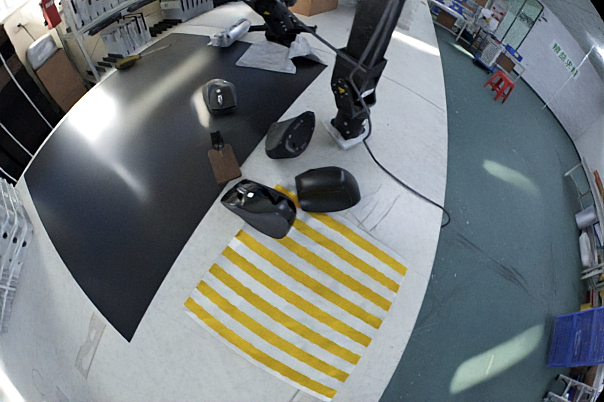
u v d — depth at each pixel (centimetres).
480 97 211.1
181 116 40.8
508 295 99.9
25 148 75.0
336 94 33.3
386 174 39.5
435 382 77.4
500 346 83.7
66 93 89.8
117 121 39.5
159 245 29.9
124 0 78.7
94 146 36.2
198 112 41.5
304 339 26.9
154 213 31.8
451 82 207.2
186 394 21.3
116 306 24.8
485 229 120.4
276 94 45.4
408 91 53.6
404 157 42.0
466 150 151.6
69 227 28.2
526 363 73.0
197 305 27.4
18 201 25.0
